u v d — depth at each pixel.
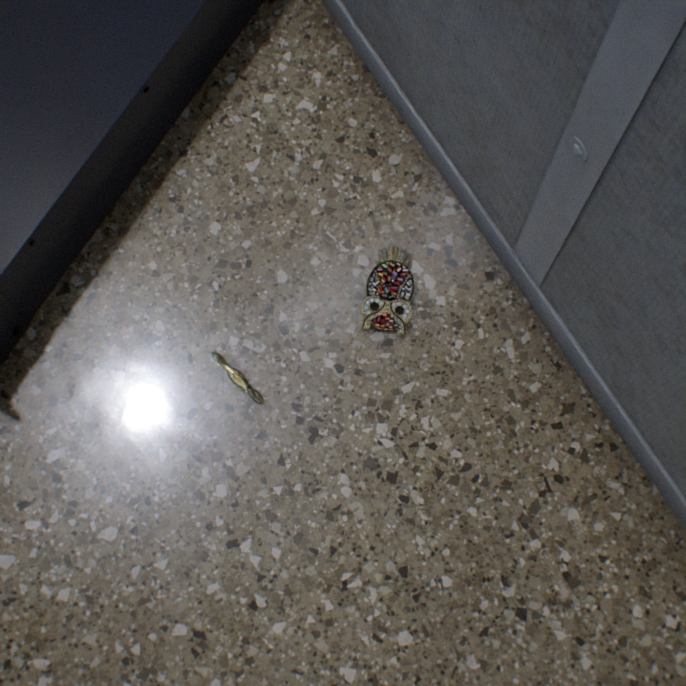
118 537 0.756
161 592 0.744
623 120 0.523
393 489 0.762
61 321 0.805
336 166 0.839
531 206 0.701
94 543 0.755
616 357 0.704
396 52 0.788
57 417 0.783
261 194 0.833
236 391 0.786
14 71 0.770
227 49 0.869
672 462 0.712
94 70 0.769
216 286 0.811
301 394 0.784
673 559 0.744
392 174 0.836
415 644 0.730
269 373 0.790
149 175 0.840
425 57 0.737
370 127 0.849
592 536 0.750
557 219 0.669
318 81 0.862
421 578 0.743
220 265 0.816
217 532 0.755
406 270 0.805
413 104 0.816
